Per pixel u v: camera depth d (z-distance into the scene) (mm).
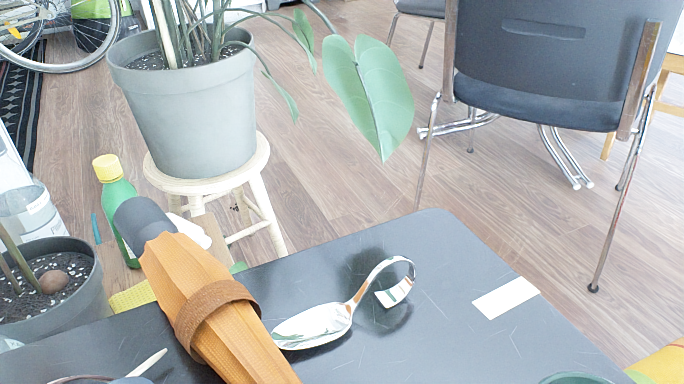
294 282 377
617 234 1463
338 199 1655
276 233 1271
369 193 1677
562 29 1016
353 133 2030
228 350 280
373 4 3655
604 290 1285
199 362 306
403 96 369
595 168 1756
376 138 416
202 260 341
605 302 1252
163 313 356
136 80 904
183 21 851
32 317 563
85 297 609
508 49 1109
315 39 3037
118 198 762
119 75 921
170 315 312
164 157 1036
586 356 315
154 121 971
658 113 2084
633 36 970
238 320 293
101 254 872
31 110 2312
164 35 877
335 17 3411
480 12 1093
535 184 1688
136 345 334
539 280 1321
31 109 2321
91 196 1719
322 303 359
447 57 1193
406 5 1985
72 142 2050
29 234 721
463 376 306
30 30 3068
